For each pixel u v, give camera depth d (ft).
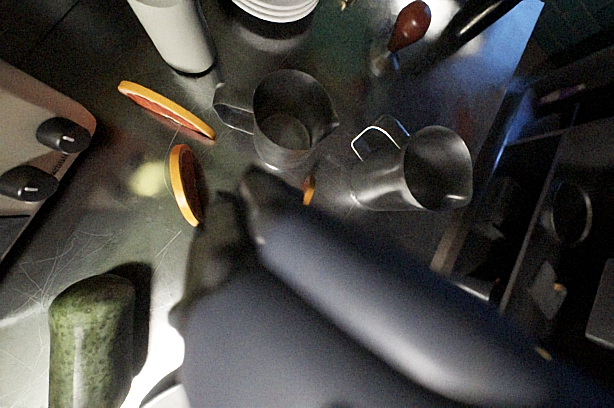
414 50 1.103
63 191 0.689
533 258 3.528
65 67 0.697
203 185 0.806
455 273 4.410
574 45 5.599
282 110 0.864
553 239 3.690
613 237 3.682
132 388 0.730
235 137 0.842
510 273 4.719
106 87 0.727
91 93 0.715
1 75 0.414
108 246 0.719
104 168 0.721
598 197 4.125
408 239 1.068
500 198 4.406
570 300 3.727
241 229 0.224
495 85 1.271
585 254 3.868
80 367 0.564
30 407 0.655
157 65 0.771
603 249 3.709
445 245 4.866
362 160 0.889
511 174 4.959
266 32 0.886
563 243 3.672
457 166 0.749
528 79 5.825
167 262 0.767
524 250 3.488
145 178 0.754
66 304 0.558
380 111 1.036
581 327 3.463
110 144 0.727
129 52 0.748
